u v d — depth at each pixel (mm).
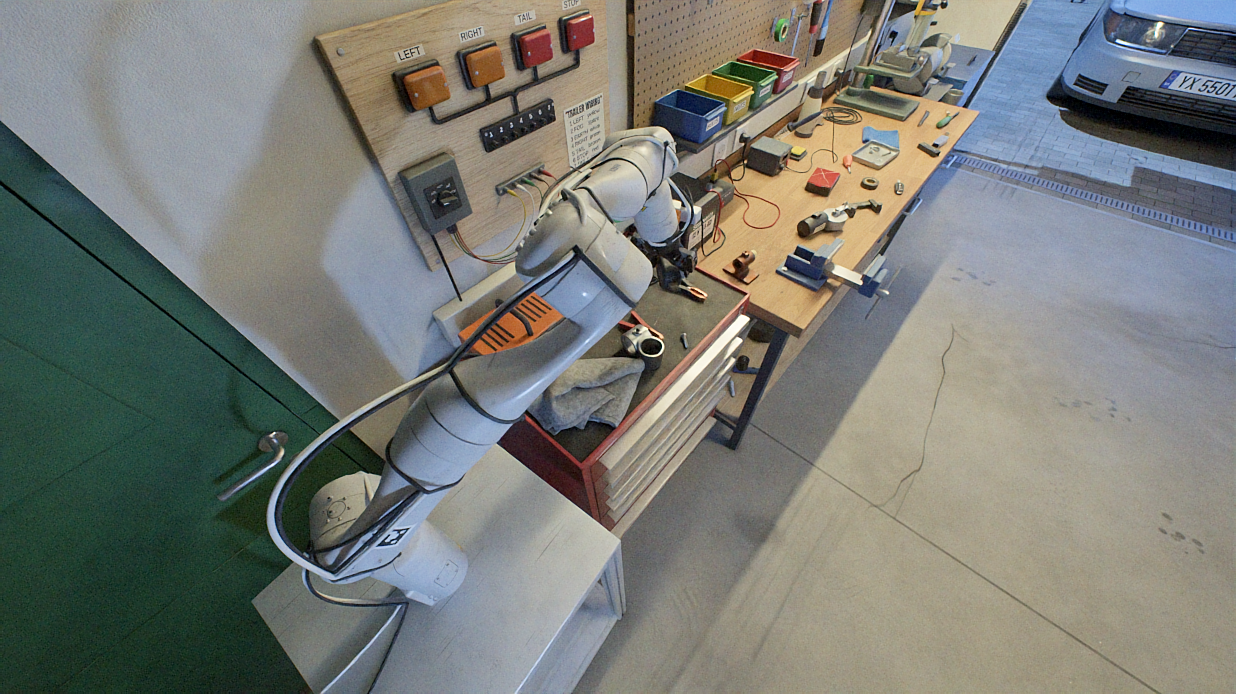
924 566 1597
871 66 1910
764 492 1788
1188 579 1548
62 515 663
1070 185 3159
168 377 674
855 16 1858
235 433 800
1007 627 1472
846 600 1535
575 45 844
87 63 456
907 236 2833
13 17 411
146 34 475
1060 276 2555
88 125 478
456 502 802
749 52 1361
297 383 842
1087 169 3290
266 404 817
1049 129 3710
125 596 803
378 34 620
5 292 507
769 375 1442
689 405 1211
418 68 671
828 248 1209
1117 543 1629
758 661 1431
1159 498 1730
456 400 389
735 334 1130
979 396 2051
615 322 367
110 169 506
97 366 604
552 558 737
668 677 1411
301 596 710
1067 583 1550
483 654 654
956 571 1584
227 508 867
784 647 1453
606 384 982
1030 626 1472
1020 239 2782
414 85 663
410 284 896
